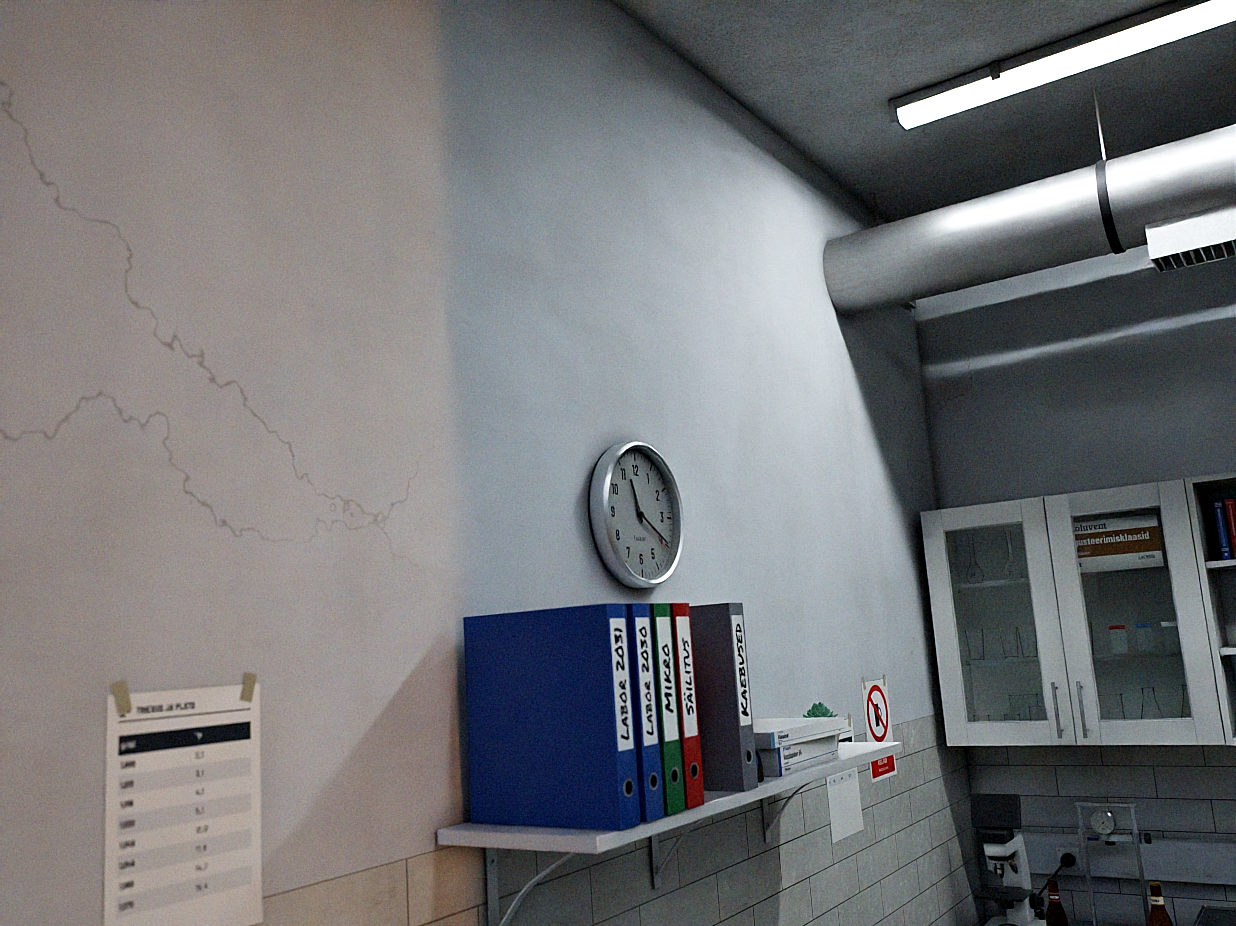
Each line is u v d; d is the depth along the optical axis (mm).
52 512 1221
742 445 2686
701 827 2262
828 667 2916
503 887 1739
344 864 1484
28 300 1235
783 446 2888
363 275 1682
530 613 1640
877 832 3024
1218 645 3105
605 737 1538
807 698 2779
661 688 1647
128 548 1290
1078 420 3679
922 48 2764
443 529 1747
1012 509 3448
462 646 1743
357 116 1724
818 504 3025
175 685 1314
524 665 1637
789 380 2986
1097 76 2969
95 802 1213
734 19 2578
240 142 1521
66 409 1252
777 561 2753
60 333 1260
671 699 1666
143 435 1329
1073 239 2956
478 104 1994
